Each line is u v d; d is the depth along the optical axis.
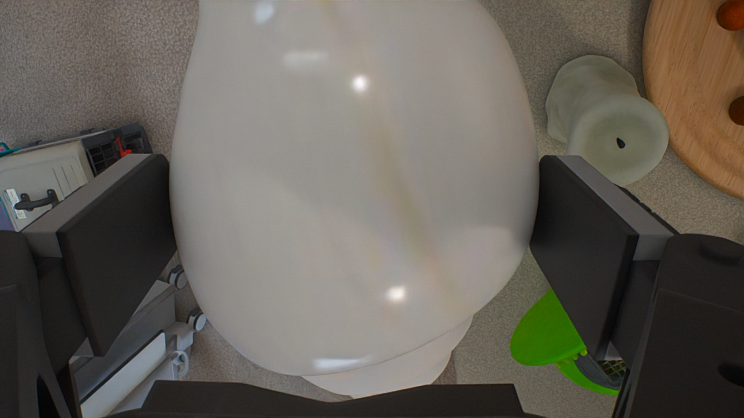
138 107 1.548
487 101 0.079
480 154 0.077
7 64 1.658
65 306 0.066
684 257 0.055
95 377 1.371
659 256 0.064
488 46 0.083
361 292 0.074
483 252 0.080
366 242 0.072
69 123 1.666
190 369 1.945
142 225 0.087
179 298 1.810
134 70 1.501
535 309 0.298
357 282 0.074
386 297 0.075
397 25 0.075
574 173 0.084
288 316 0.077
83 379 1.323
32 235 0.064
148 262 0.089
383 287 0.074
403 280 0.074
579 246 0.078
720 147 0.288
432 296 0.077
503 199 0.080
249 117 0.073
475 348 0.411
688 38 0.272
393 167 0.071
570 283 0.082
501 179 0.080
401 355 0.093
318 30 0.073
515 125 0.084
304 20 0.074
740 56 0.264
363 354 0.082
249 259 0.076
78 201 0.073
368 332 0.078
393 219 0.072
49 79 1.622
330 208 0.071
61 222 0.066
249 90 0.074
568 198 0.083
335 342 0.079
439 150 0.073
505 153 0.081
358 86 0.071
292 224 0.072
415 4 0.077
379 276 0.074
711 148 0.289
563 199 0.085
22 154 1.419
